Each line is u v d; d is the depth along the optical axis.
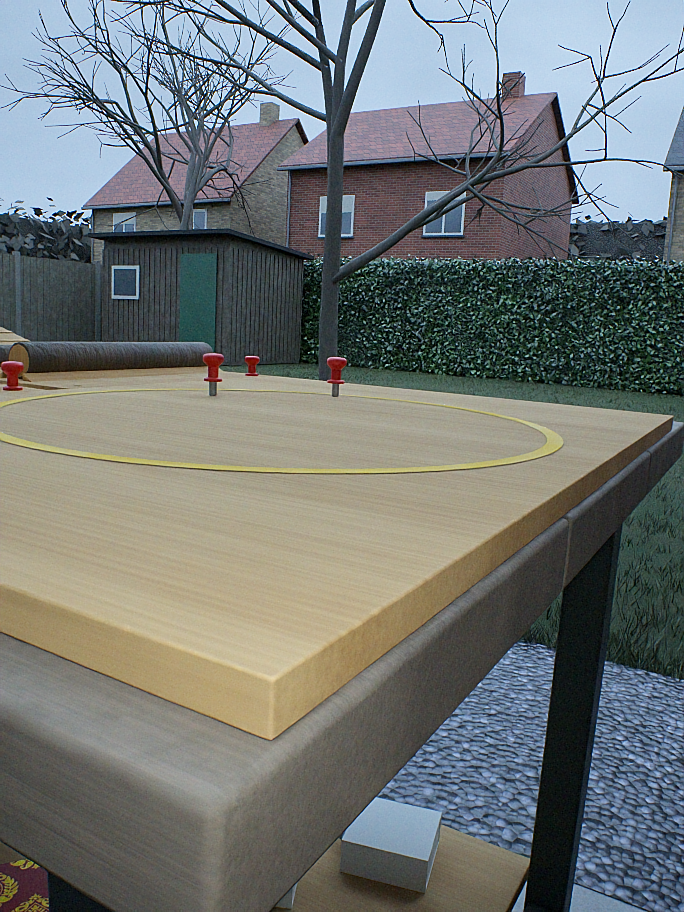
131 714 0.133
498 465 0.334
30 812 0.133
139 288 13.367
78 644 0.149
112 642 0.144
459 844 0.788
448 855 0.770
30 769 0.131
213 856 0.111
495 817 1.229
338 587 0.169
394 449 0.363
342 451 0.350
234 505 0.238
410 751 0.175
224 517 0.223
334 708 0.140
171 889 0.116
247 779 0.117
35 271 13.646
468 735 1.482
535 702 1.629
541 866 0.722
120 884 0.122
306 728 0.132
